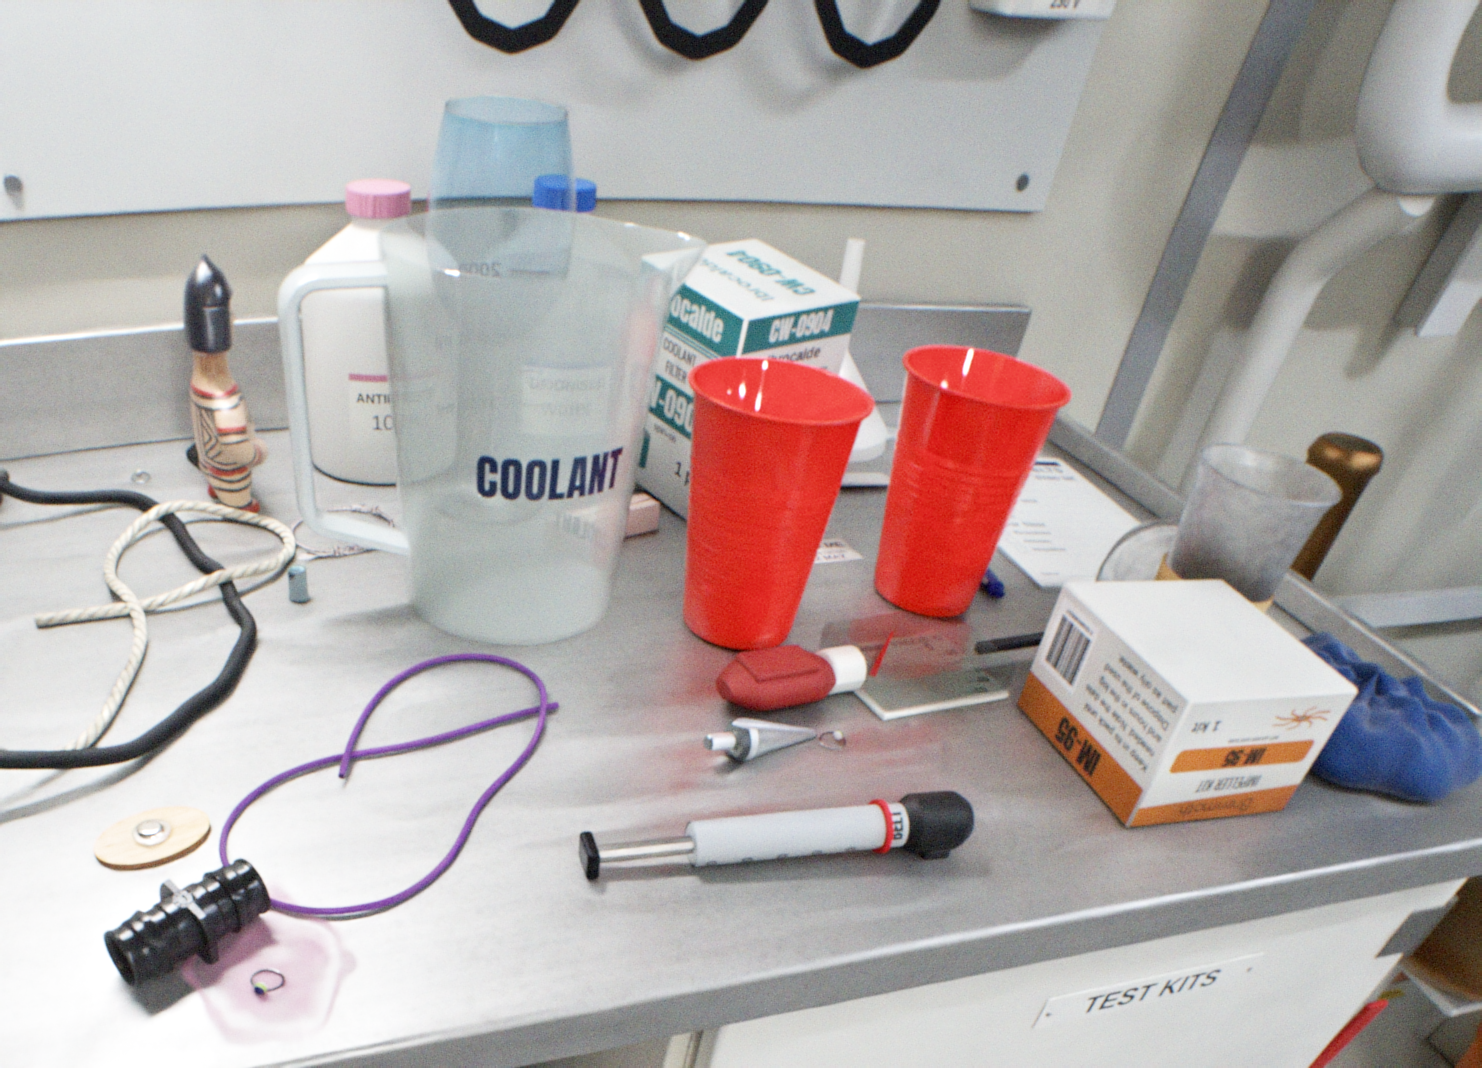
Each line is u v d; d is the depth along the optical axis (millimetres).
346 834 507
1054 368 947
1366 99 732
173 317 737
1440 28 693
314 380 707
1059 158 801
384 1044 432
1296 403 1041
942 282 863
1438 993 1002
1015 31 730
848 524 748
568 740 561
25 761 497
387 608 637
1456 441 1134
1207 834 548
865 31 706
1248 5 770
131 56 614
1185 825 551
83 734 537
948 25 716
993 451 578
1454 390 1082
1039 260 869
